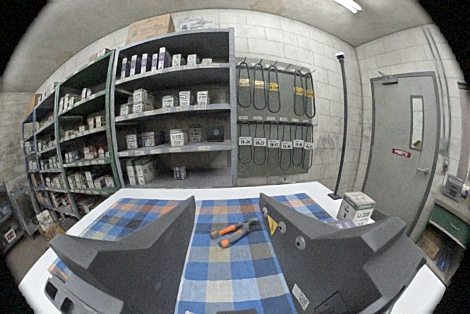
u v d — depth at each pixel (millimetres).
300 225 51
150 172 1032
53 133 933
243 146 1341
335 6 523
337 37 1047
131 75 700
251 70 1142
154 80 845
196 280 247
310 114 1317
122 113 773
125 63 655
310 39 1071
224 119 1270
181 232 65
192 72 825
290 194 665
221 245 339
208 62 751
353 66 1187
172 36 626
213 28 634
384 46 600
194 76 908
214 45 861
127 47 580
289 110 1286
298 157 1436
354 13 479
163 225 53
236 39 1043
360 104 1354
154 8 679
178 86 1099
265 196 88
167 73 770
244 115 1261
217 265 296
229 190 741
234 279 255
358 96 1319
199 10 875
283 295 201
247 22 981
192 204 86
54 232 675
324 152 1480
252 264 297
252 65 1128
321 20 839
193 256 321
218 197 665
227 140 1172
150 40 600
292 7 767
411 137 669
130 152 804
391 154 999
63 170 726
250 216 509
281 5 773
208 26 655
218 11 905
